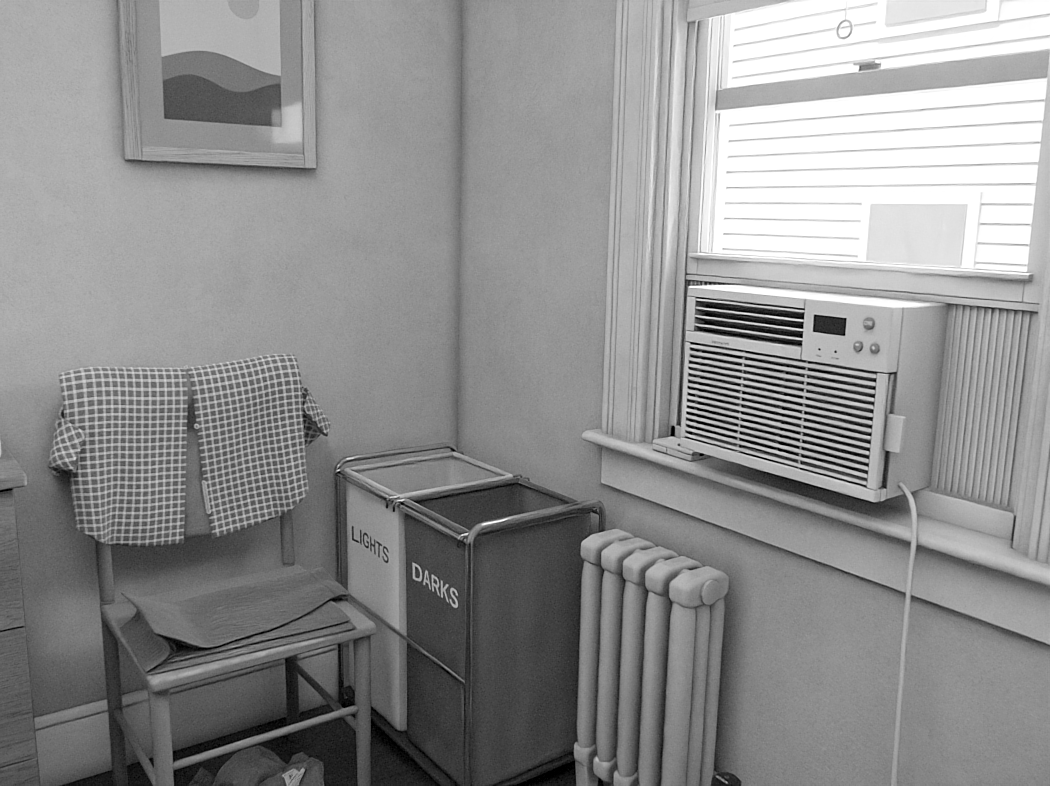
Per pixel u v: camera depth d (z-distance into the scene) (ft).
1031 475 4.290
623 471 6.519
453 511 7.011
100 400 6.118
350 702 7.973
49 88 6.009
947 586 4.625
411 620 6.800
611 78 6.330
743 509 5.661
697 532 6.065
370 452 7.855
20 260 6.068
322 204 7.253
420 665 6.773
